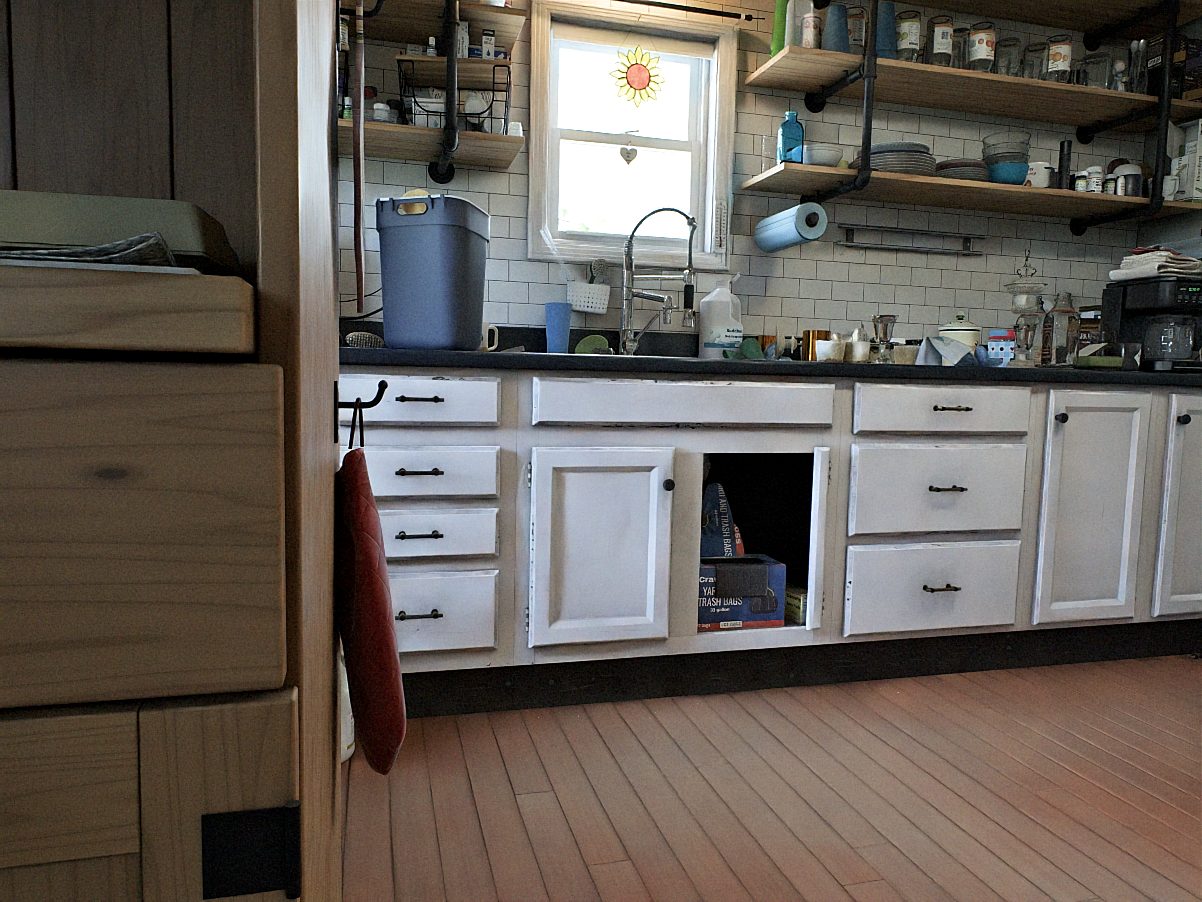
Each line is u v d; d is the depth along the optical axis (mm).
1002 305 3042
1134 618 2558
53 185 735
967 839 1574
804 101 2765
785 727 2064
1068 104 2815
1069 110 2875
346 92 2242
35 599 345
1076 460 2432
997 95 2743
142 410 349
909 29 2536
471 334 2027
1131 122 2989
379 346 2190
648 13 2585
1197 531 2577
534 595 2035
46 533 344
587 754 1892
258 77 368
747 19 2623
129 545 353
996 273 3024
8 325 323
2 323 323
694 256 2704
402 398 1875
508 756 1873
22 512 341
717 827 1596
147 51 744
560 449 2021
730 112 2687
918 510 2297
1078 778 1830
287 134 373
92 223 523
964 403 2304
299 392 386
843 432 2236
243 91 767
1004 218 3011
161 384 350
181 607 360
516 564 2036
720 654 2269
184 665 363
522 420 2007
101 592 352
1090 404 2415
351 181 2425
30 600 345
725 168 2701
